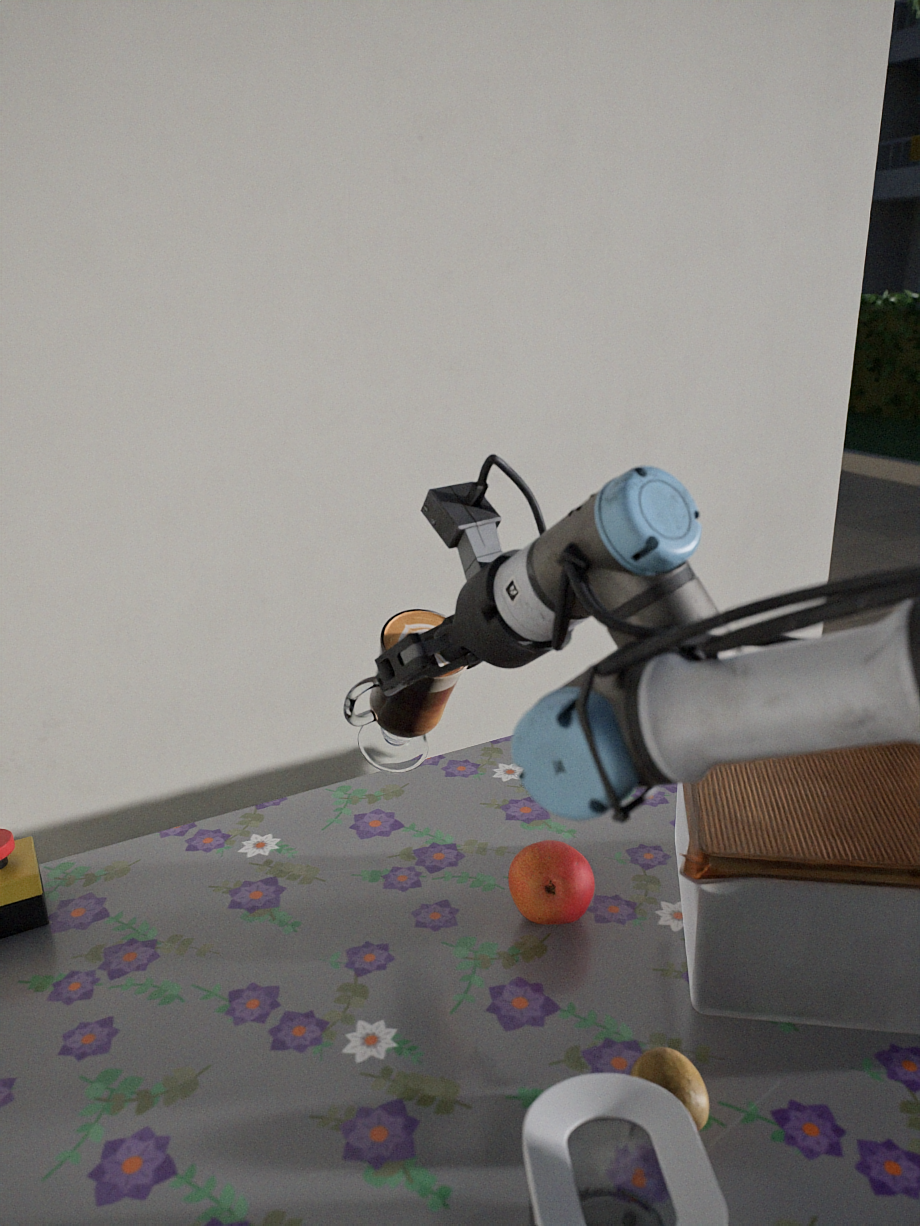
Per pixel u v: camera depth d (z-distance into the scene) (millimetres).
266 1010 717
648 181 1186
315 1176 583
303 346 1055
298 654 1167
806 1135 600
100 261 939
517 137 1093
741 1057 661
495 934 792
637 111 1151
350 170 1020
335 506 1130
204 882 872
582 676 475
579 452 1263
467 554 666
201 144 948
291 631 1153
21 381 940
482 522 667
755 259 1297
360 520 1150
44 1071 667
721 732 414
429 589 1223
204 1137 612
